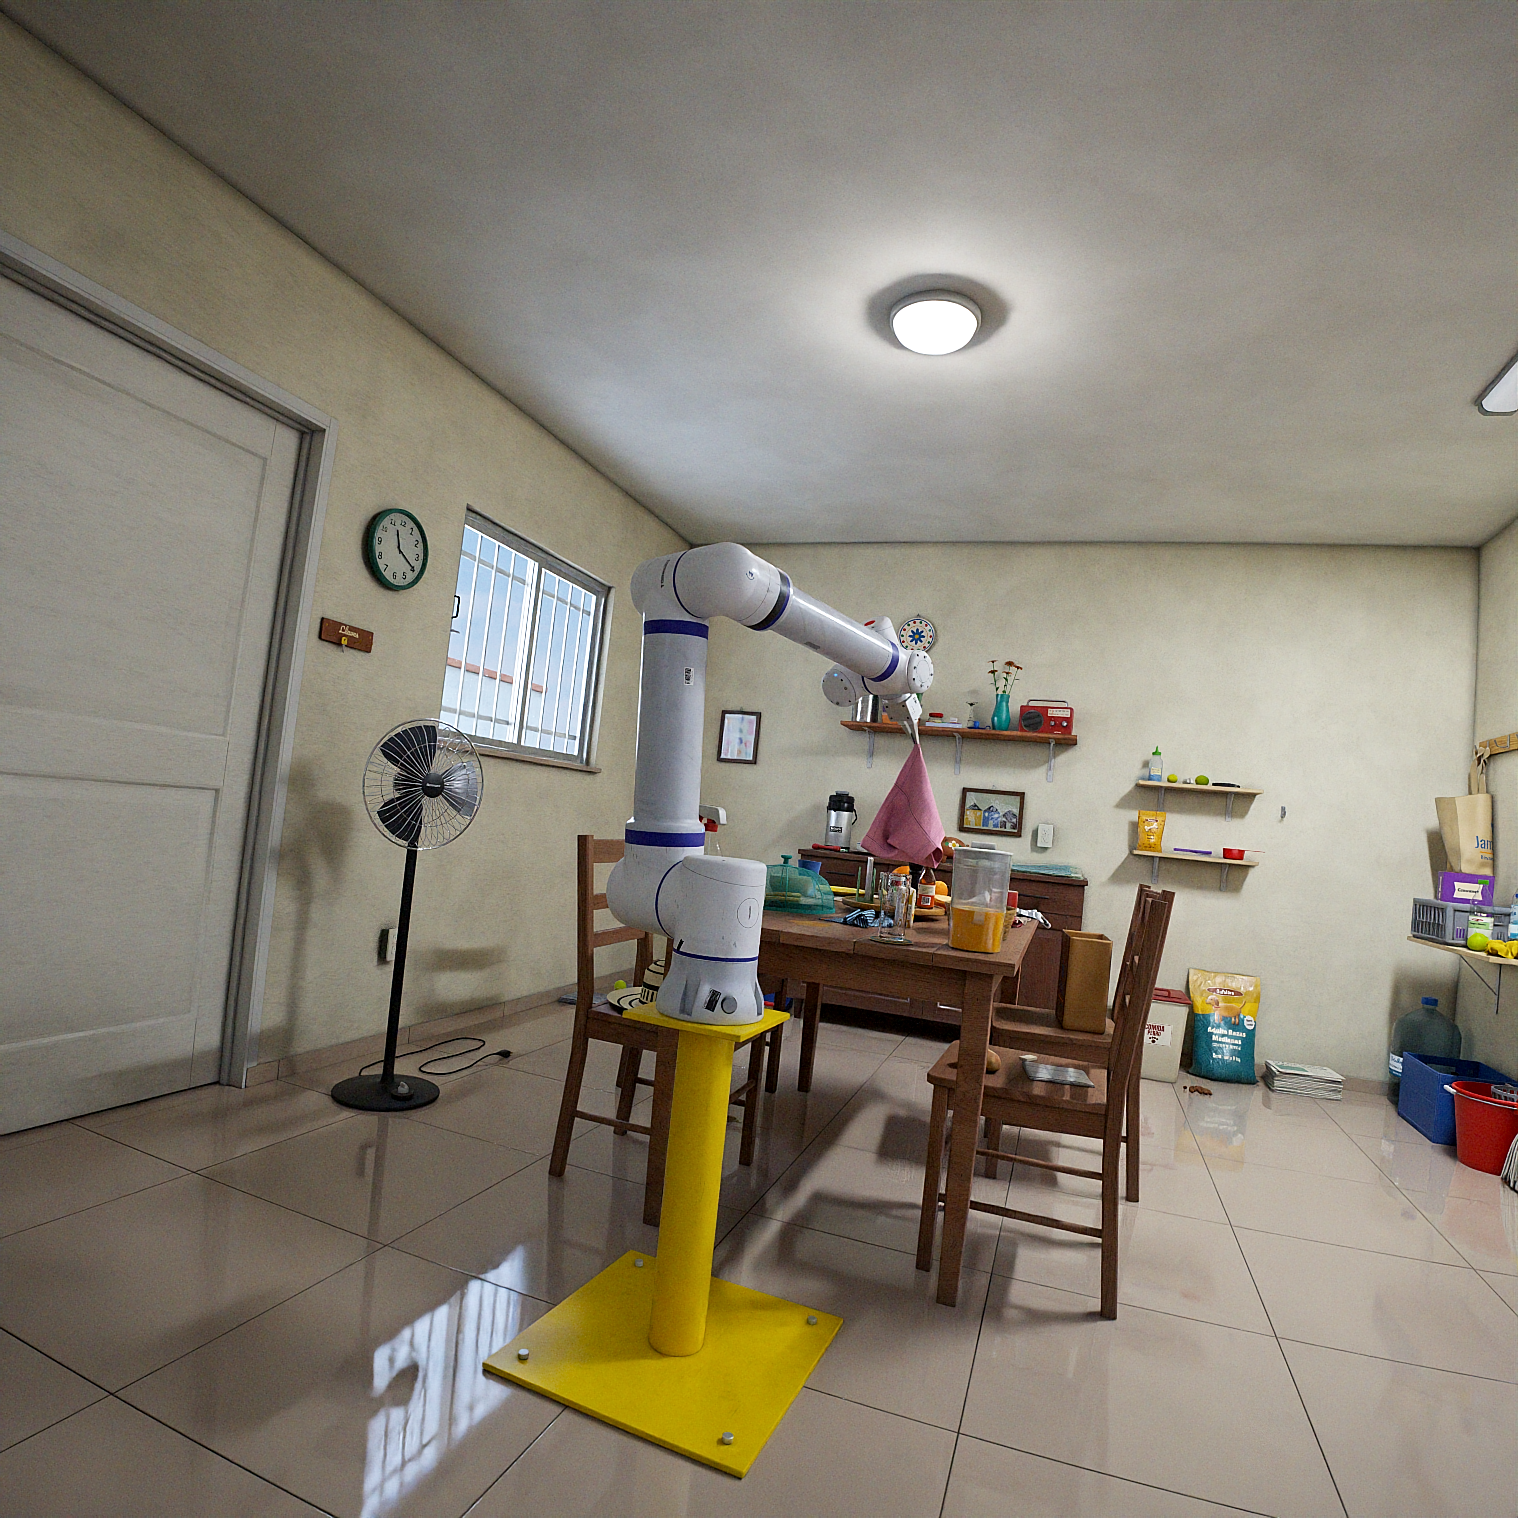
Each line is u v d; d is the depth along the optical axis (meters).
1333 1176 2.773
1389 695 4.019
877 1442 1.367
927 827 2.232
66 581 2.111
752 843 5.029
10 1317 1.383
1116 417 3.189
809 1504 1.218
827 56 1.764
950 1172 1.834
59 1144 2.057
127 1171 1.976
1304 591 4.181
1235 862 4.037
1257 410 3.004
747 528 4.917
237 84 1.946
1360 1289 1.998
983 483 3.941
